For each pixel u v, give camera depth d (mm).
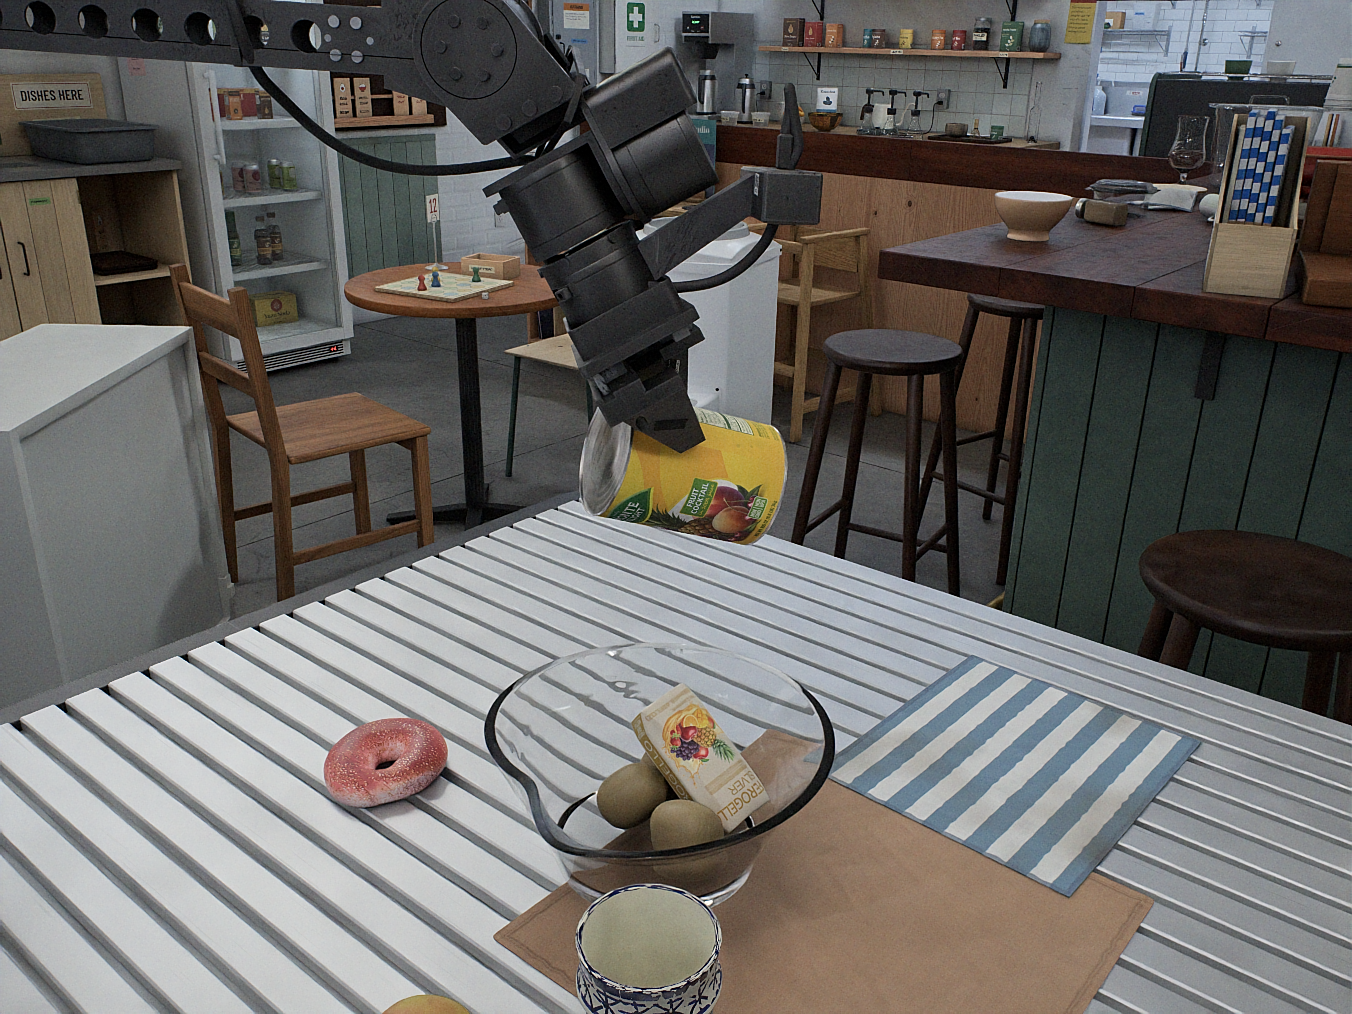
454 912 748
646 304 614
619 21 6612
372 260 5907
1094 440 2078
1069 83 6150
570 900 759
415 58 578
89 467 2233
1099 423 2064
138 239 4815
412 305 2987
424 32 573
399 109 5750
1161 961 719
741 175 687
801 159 4634
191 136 4502
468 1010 676
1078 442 2099
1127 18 9013
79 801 848
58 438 2121
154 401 2497
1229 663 2034
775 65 7273
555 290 647
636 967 639
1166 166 3755
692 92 589
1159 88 3811
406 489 3798
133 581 2421
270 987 687
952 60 6523
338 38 589
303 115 628
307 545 3370
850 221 4568
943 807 857
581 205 611
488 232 6448
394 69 595
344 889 766
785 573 1244
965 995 690
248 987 690
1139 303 1743
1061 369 2081
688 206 4673
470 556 1259
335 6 583
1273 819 863
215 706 970
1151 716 983
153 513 2504
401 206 5957
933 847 816
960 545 3457
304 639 1080
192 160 4547
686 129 594
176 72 4441
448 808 848
